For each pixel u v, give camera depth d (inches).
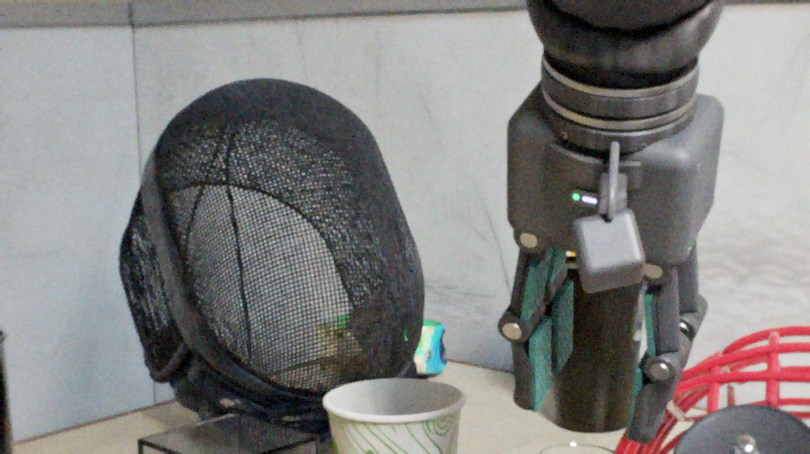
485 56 46.05
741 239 40.44
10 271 55.96
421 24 47.79
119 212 60.10
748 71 39.35
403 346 36.68
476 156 47.05
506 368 47.70
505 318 22.99
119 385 61.19
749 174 39.90
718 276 41.20
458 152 47.59
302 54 52.23
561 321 24.32
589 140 19.60
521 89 45.23
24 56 55.27
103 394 60.53
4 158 55.10
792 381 24.51
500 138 46.19
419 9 47.35
